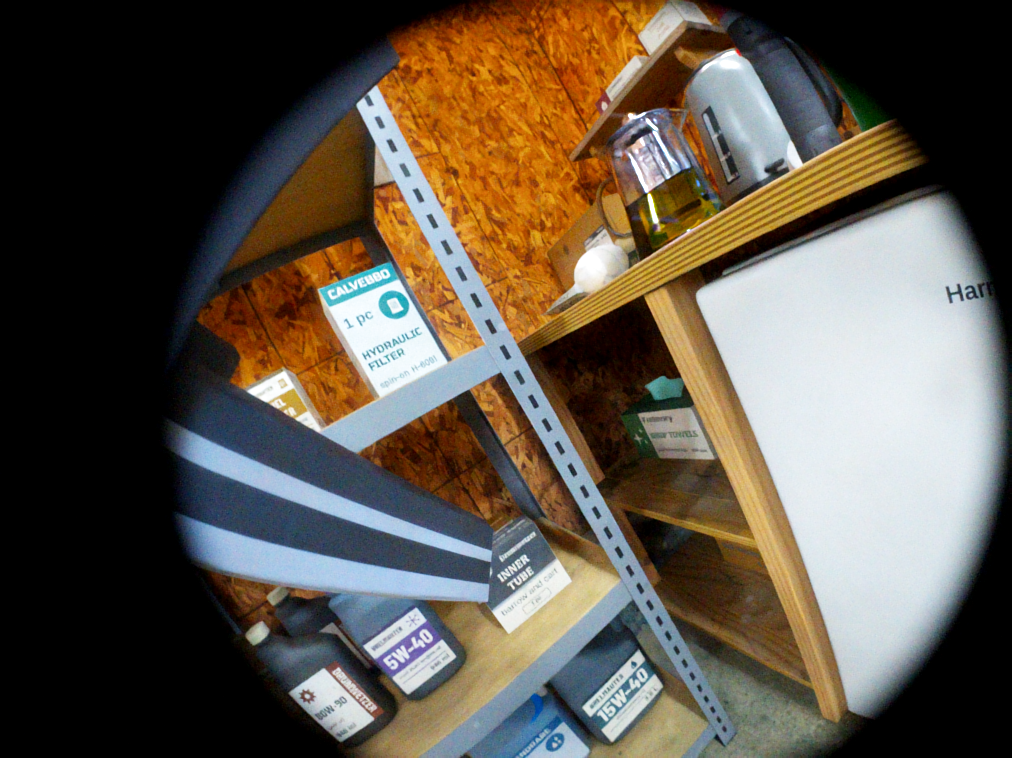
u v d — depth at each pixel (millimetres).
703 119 488
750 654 712
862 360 298
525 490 906
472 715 440
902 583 367
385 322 482
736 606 837
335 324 472
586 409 1158
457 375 461
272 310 770
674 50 705
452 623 662
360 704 452
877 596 404
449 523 56
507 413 1034
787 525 499
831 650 558
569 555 693
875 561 385
